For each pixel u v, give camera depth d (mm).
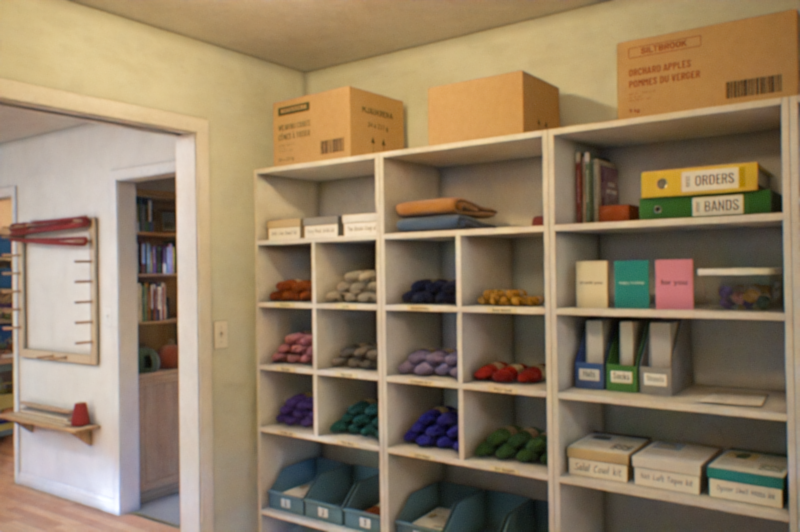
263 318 3111
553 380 2297
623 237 2560
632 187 2540
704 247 2401
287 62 3304
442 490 2938
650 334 2262
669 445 2319
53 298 4848
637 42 2171
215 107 3045
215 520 3010
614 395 2221
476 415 2568
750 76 2000
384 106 2984
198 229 2952
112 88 2661
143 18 2711
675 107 2110
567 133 2279
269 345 3137
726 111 1995
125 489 4422
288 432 2988
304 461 3279
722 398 2113
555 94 2626
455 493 2902
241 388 3134
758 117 2084
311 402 3019
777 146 2274
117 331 4401
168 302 4955
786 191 1910
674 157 2456
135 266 4500
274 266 3169
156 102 2812
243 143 3166
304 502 2997
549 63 2747
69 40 2532
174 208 5155
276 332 3172
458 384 2505
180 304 3012
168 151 4117
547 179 2306
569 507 2349
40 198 4940
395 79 3173
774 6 2299
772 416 1932
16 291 5009
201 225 2962
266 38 2961
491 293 2469
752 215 1958
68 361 4679
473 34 2941
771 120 2132
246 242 3170
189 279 2977
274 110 3081
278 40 2988
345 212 3315
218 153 3053
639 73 2168
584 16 2665
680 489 2118
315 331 2898
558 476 2289
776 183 2276
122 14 2667
